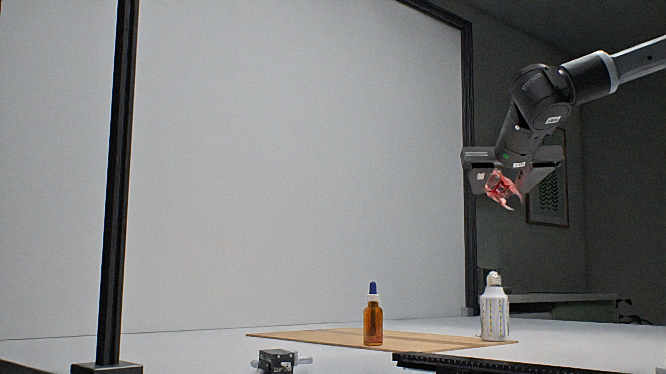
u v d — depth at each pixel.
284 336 1.214
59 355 0.917
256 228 1.536
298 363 0.770
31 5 1.217
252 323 1.501
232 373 0.759
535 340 1.231
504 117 3.681
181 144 1.415
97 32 1.304
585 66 0.831
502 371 0.606
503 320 1.159
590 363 0.887
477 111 3.498
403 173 1.940
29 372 0.796
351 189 1.776
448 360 0.648
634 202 4.017
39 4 1.228
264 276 1.539
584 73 0.827
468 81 2.182
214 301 1.435
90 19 1.296
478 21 3.593
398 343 1.101
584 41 4.079
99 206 1.272
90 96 1.281
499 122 3.639
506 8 3.599
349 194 1.769
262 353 0.751
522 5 3.558
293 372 0.772
